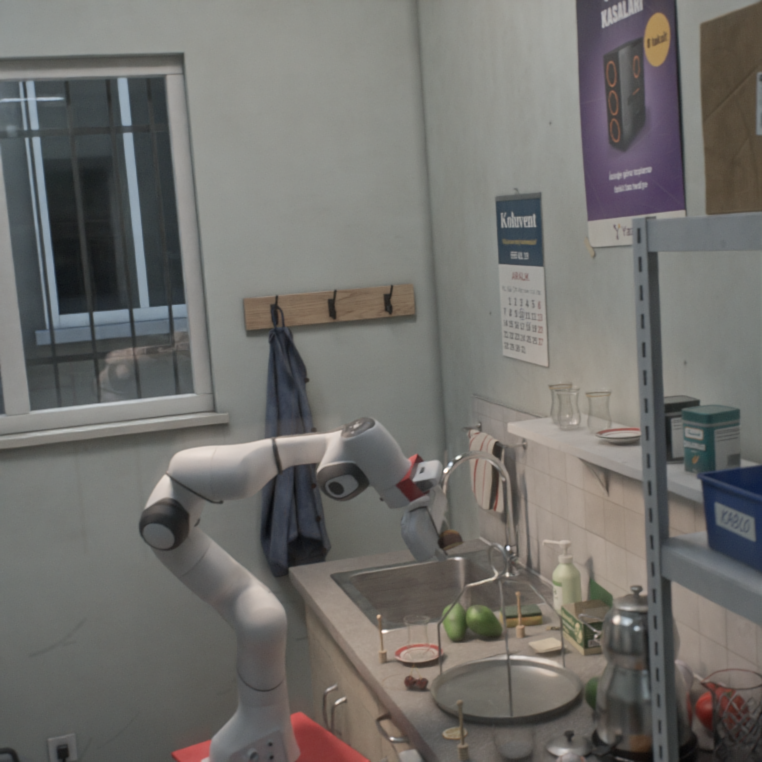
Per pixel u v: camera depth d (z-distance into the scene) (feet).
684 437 6.650
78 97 16.788
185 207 11.545
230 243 11.515
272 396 11.380
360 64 11.703
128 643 11.648
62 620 11.432
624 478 8.418
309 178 11.676
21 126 16.665
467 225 11.058
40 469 11.215
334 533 12.159
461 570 10.900
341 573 10.677
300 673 12.216
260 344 11.713
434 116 11.632
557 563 9.766
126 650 11.650
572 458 9.250
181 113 11.436
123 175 17.088
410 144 11.945
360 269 11.933
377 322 12.048
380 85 11.786
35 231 16.876
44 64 11.014
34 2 10.746
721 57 4.524
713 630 7.446
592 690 7.119
